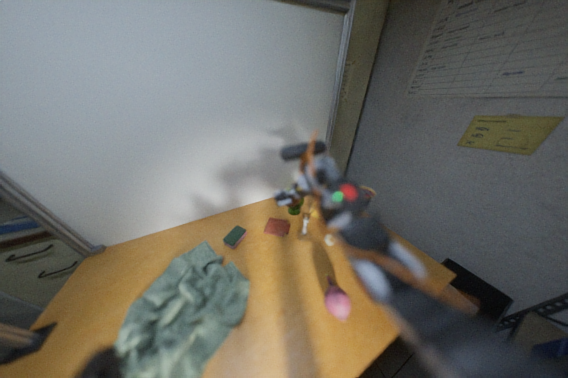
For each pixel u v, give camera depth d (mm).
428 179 881
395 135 986
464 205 770
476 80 643
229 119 585
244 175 739
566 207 535
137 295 460
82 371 185
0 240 573
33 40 333
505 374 108
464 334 133
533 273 630
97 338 378
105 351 200
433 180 861
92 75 391
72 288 485
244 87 553
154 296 417
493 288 726
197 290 441
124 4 360
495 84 603
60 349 363
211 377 317
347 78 879
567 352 495
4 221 672
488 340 123
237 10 447
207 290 442
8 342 340
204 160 620
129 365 316
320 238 620
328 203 254
